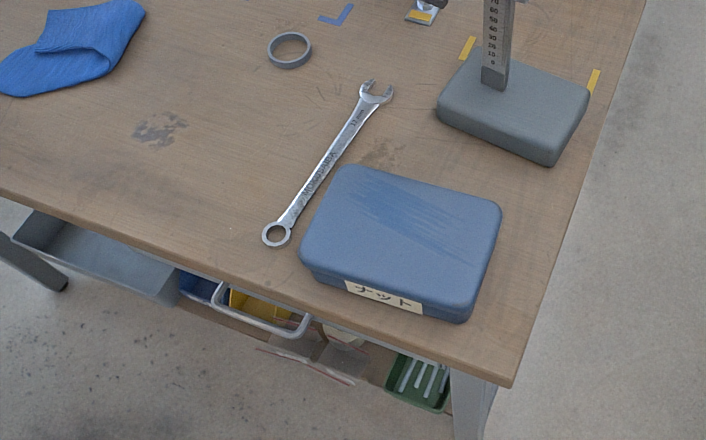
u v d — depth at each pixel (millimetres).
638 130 1667
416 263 484
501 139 584
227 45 675
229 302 1188
